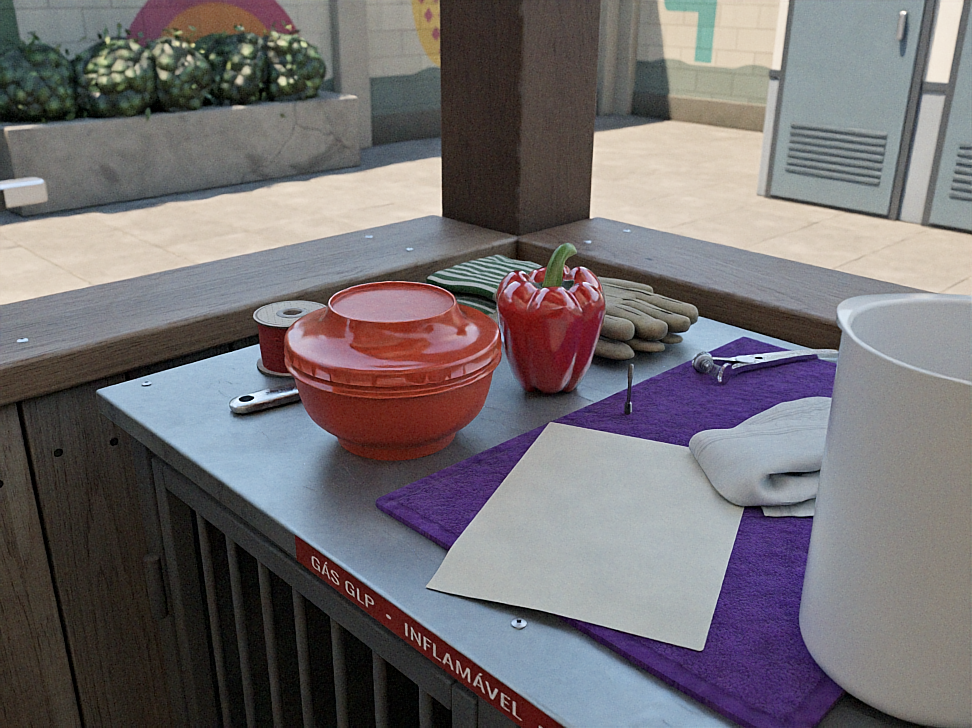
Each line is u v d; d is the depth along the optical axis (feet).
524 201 3.634
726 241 16.296
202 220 17.345
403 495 1.904
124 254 15.206
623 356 2.556
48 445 2.594
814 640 1.384
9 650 2.688
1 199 11.724
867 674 1.299
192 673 2.669
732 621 1.538
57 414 2.587
